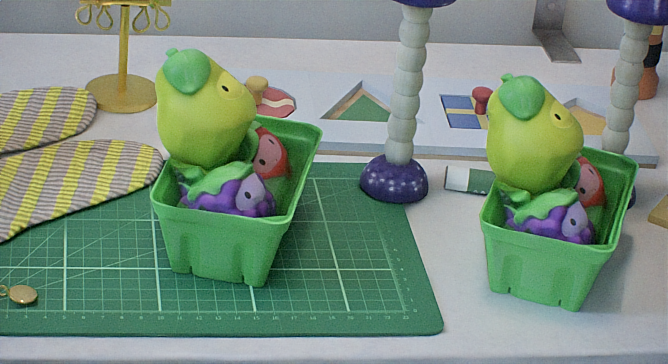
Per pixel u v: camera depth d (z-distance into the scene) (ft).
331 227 2.863
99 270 2.661
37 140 3.037
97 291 2.604
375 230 2.869
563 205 2.647
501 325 2.648
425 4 2.752
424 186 2.983
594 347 2.613
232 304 2.611
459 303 2.696
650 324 2.691
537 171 2.668
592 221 2.750
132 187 2.900
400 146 2.950
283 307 2.618
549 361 2.597
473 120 3.256
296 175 2.822
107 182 2.901
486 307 2.693
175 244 2.625
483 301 2.709
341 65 3.510
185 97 2.596
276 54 3.529
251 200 2.608
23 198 2.818
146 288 2.627
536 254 2.639
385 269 2.754
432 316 2.636
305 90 3.305
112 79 3.300
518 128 2.654
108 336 2.505
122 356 2.470
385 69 3.514
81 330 2.500
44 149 2.992
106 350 2.475
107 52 3.456
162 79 2.613
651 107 3.479
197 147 2.618
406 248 2.823
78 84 3.303
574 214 2.657
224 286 2.657
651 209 3.059
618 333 2.657
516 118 2.657
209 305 2.601
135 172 2.943
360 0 3.697
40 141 3.040
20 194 2.828
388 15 3.727
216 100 2.597
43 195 2.836
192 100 2.593
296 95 3.279
